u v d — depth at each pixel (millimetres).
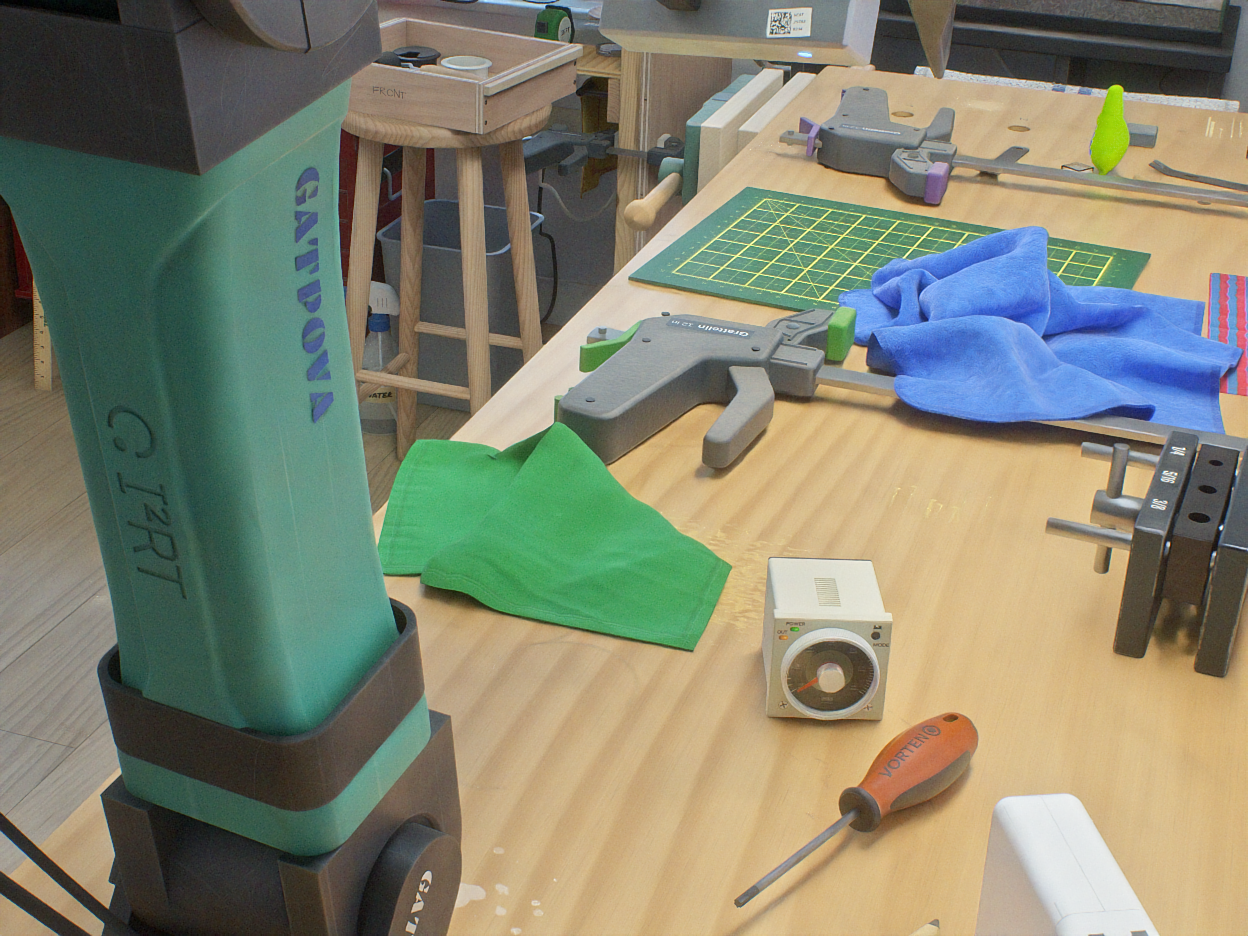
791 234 1303
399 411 2857
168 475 395
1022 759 746
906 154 1410
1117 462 823
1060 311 1112
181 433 389
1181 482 833
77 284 377
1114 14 2615
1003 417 1004
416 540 887
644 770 730
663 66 2710
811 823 703
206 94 338
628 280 1219
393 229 3033
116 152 348
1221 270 1276
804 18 596
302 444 411
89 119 346
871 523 924
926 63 3030
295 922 457
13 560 2585
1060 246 1299
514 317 3069
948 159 1422
